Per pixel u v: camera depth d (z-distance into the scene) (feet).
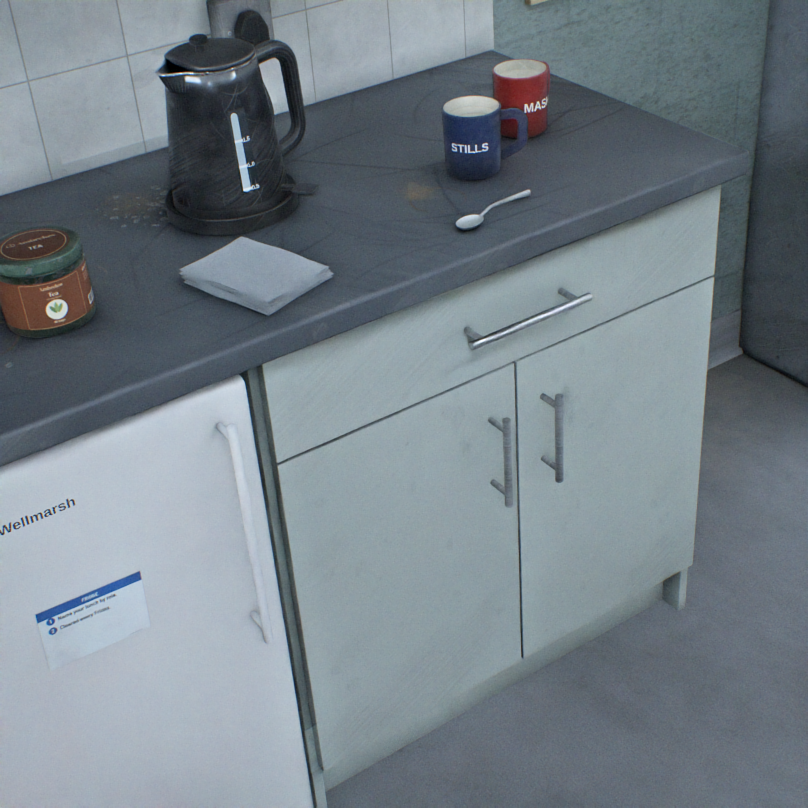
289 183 5.883
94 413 4.605
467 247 5.373
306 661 5.965
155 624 5.271
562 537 6.644
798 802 6.535
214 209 5.587
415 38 7.050
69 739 5.281
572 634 7.429
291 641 5.938
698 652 7.429
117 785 5.550
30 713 5.107
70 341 4.941
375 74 7.006
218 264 5.248
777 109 8.790
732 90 8.712
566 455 6.370
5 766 5.154
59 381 4.705
